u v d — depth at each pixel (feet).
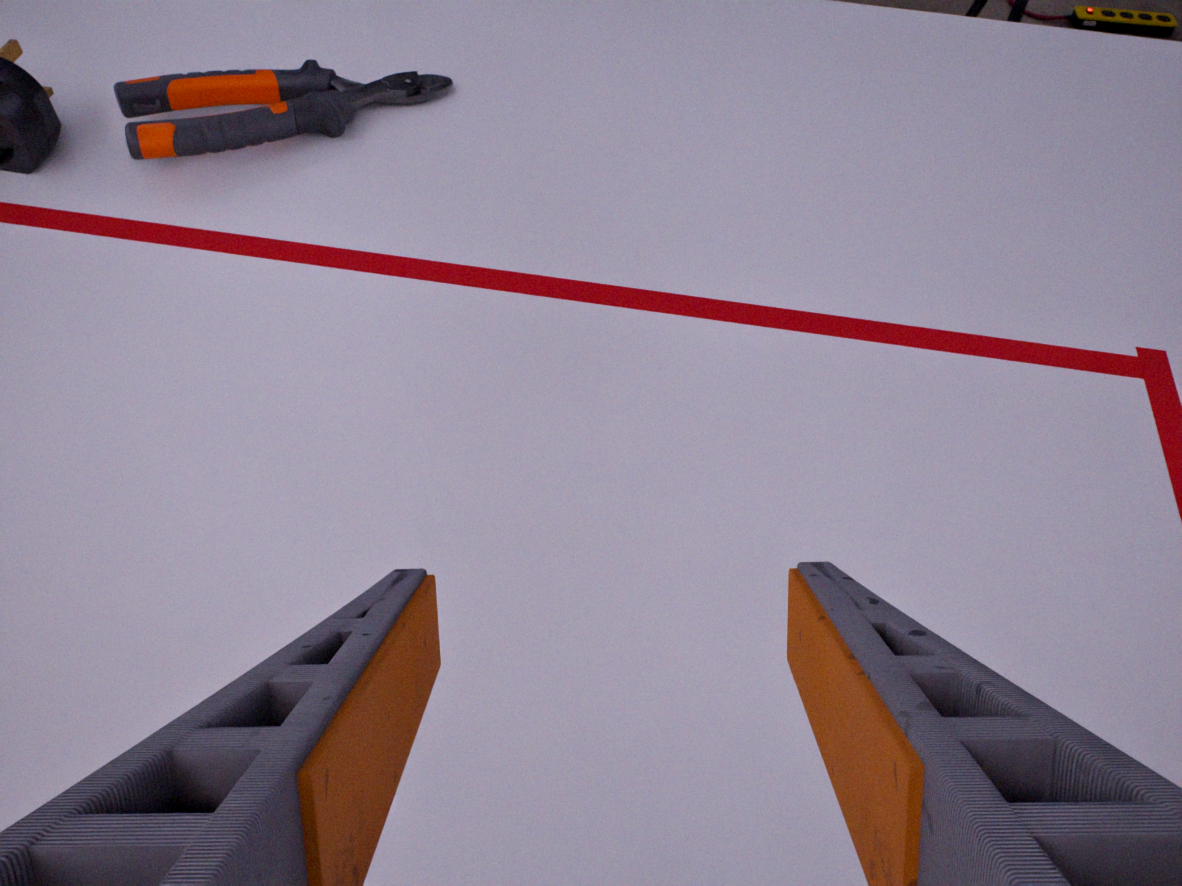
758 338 1.589
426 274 1.641
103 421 1.421
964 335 1.615
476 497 1.372
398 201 1.754
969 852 0.188
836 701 0.288
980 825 0.186
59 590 1.252
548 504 1.370
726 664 1.235
